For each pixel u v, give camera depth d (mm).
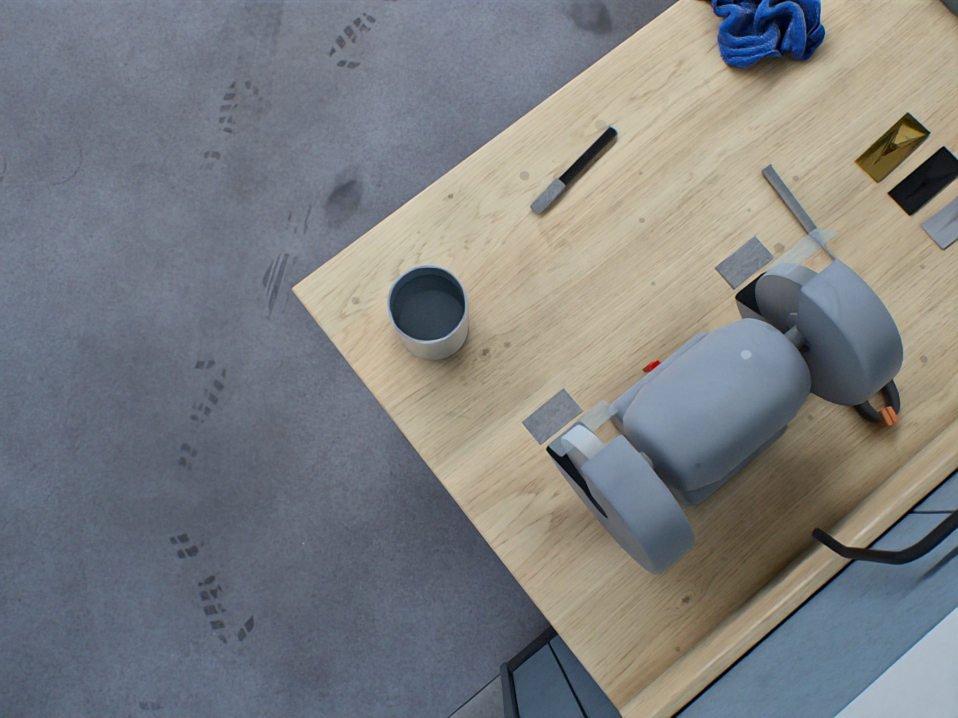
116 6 2100
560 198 1044
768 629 858
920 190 1041
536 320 1015
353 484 1869
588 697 1139
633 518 757
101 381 1917
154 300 1953
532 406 994
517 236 1035
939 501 855
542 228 1037
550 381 1000
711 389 811
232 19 2092
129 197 2002
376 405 1903
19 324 1943
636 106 1068
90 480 1873
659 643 942
